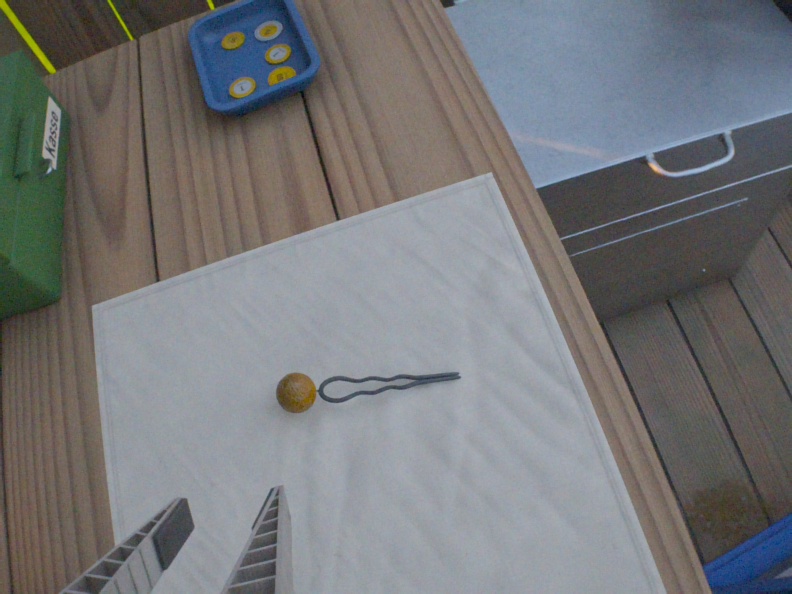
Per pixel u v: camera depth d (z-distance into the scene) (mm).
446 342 413
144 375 435
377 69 523
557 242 432
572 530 354
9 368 456
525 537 357
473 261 435
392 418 398
